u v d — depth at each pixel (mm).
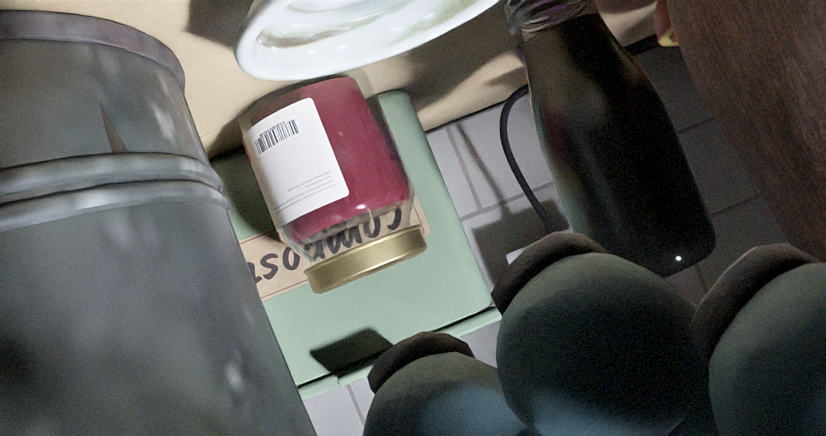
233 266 227
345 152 329
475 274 412
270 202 339
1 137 162
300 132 323
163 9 208
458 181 614
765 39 193
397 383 59
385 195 332
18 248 158
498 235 613
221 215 236
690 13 218
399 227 371
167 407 174
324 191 322
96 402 161
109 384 164
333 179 322
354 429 604
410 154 412
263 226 402
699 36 218
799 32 184
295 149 324
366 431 59
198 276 201
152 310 181
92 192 175
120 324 172
